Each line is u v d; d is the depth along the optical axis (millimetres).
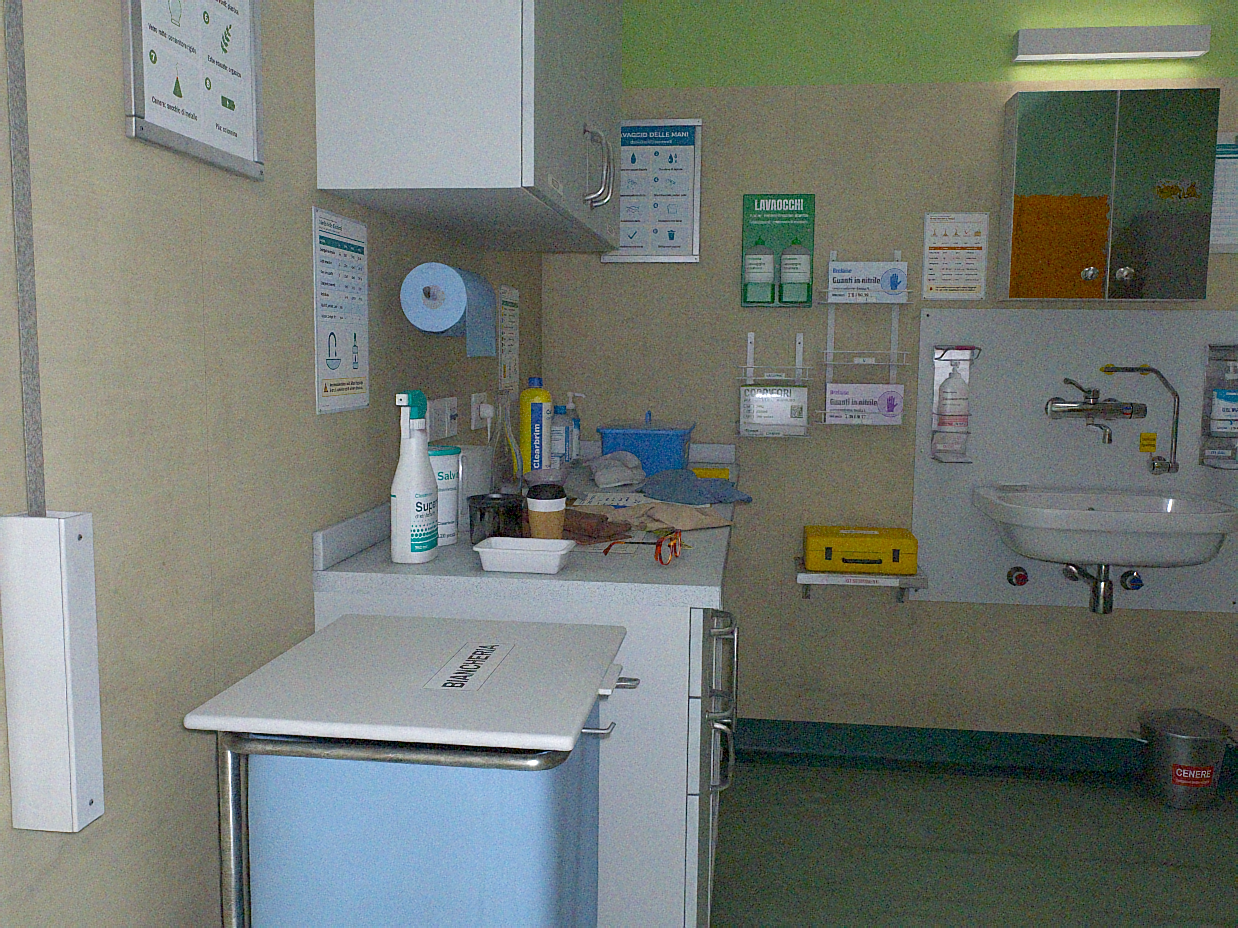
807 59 3127
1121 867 2626
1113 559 2743
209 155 1271
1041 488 3158
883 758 3308
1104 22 3017
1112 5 3010
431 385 2200
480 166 1574
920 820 2877
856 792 3056
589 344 3294
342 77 1586
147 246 1167
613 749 1601
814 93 3133
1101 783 3140
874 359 3107
